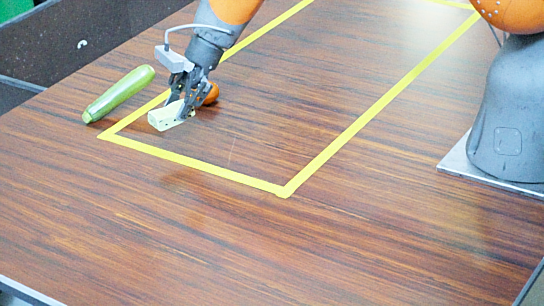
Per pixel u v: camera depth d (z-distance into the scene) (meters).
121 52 2.447
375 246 1.660
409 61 2.262
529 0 1.572
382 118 2.041
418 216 1.725
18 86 2.617
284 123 2.059
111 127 2.109
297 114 2.088
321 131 2.016
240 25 1.890
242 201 1.815
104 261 1.690
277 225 1.738
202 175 1.907
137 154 1.999
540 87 1.697
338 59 2.304
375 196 1.791
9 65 3.036
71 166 1.980
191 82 1.924
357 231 1.702
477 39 2.333
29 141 2.087
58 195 1.889
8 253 1.735
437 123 2.003
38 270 1.684
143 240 1.734
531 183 1.762
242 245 1.695
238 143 2.002
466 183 1.802
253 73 2.279
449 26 2.412
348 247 1.664
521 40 1.740
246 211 1.785
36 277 1.667
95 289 1.624
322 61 2.302
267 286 1.592
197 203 1.822
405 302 1.528
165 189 1.874
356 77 2.215
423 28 2.415
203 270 1.643
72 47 3.251
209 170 1.920
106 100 2.122
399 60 2.271
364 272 1.601
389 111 2.064
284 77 2.246
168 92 2.231
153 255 1.693
